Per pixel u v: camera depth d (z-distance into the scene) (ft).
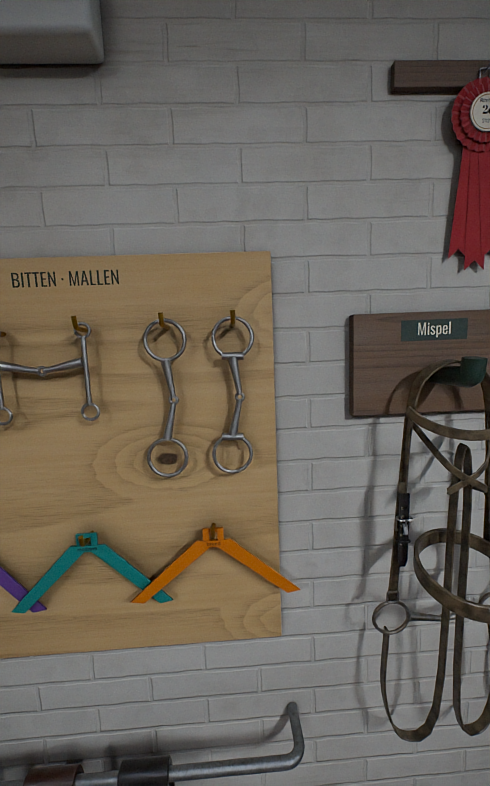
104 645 1.996
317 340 1.893
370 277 1.863
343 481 2.007
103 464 1.858
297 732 2.003
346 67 1.723
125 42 1.660
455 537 1.884
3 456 1.825
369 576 2.094
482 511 2.077
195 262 1.748
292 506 2.011
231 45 1.685
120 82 1.681
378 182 1.802
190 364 1.813
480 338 1.867
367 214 1.820
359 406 1.882
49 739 2.128
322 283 1.854
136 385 1.813
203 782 2.225
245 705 2.167
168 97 1.700
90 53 1.586
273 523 1.952
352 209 1.813
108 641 1.994
